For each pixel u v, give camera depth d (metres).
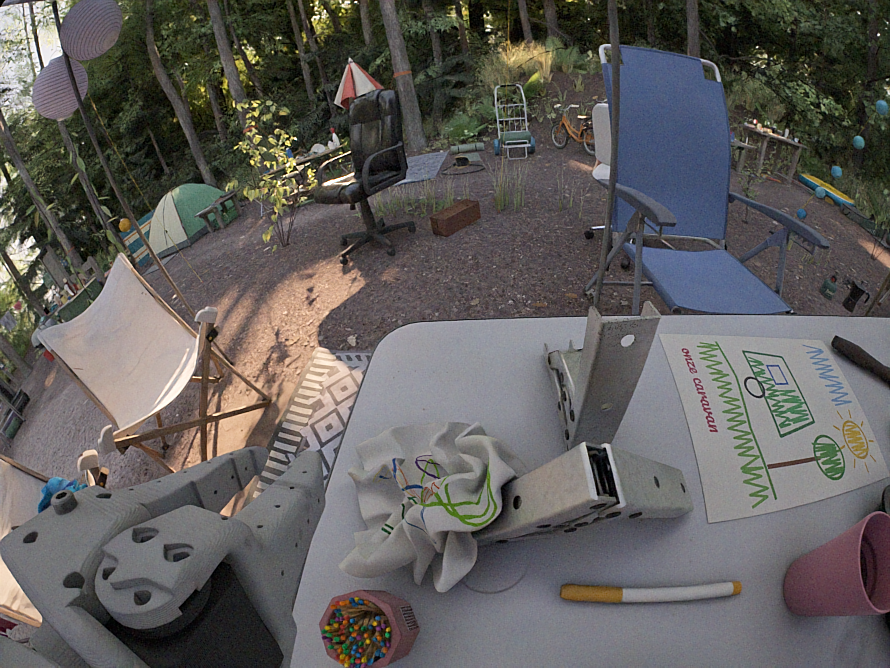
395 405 0.296
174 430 0.790
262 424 1.165
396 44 3.814
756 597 0.103
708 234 0.886
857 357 0.174
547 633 0.139
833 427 0.154
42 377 2.441
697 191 0.847
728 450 0.190
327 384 1.264
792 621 0.073
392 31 3.630
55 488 0.440
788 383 0.208
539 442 0.243
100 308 0.819
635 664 0.107
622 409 0.176
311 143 6.543
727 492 0.167
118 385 0.819
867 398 0.148
